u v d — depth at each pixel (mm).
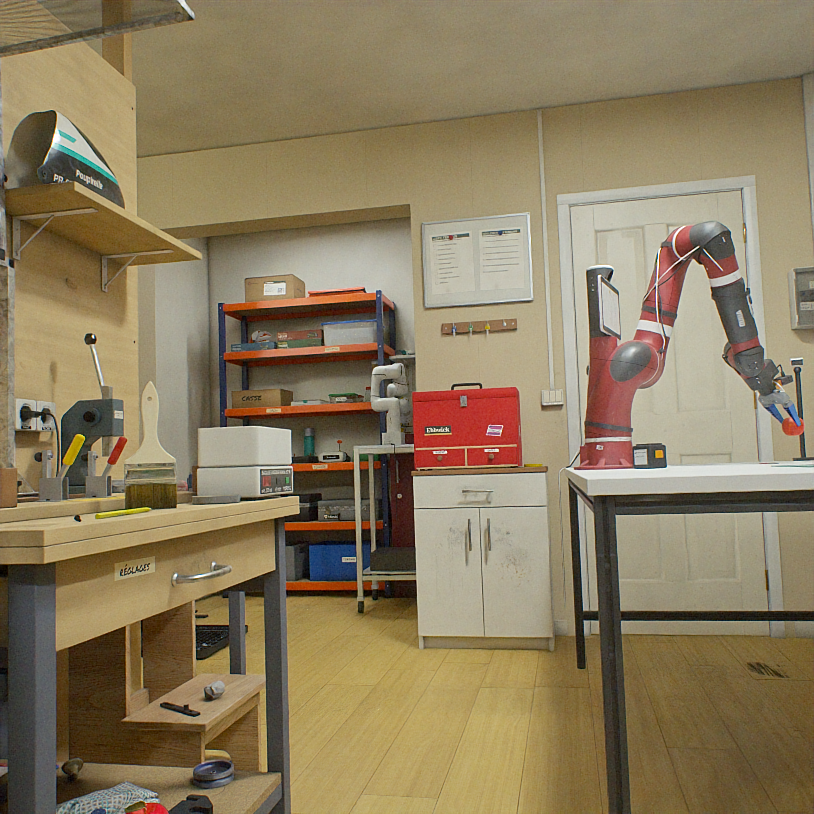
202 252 5523
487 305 3766
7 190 1716
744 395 3507
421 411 3469
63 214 1827
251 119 3781
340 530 5288
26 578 841
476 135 3829
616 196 3662
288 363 5411
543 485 3336
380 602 4637
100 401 1868
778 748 2135
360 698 2727
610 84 3549
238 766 2079
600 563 1248
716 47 3257
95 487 1292
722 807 1789
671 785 1917
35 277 1908
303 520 4973
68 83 2076
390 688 2837
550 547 3548
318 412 5345
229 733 2090
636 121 3677
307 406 4958
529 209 3754
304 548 5158
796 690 2653
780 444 3462
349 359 5323
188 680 2123
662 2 2922
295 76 3381
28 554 819
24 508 995
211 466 1430
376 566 4392
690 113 3629
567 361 3659
